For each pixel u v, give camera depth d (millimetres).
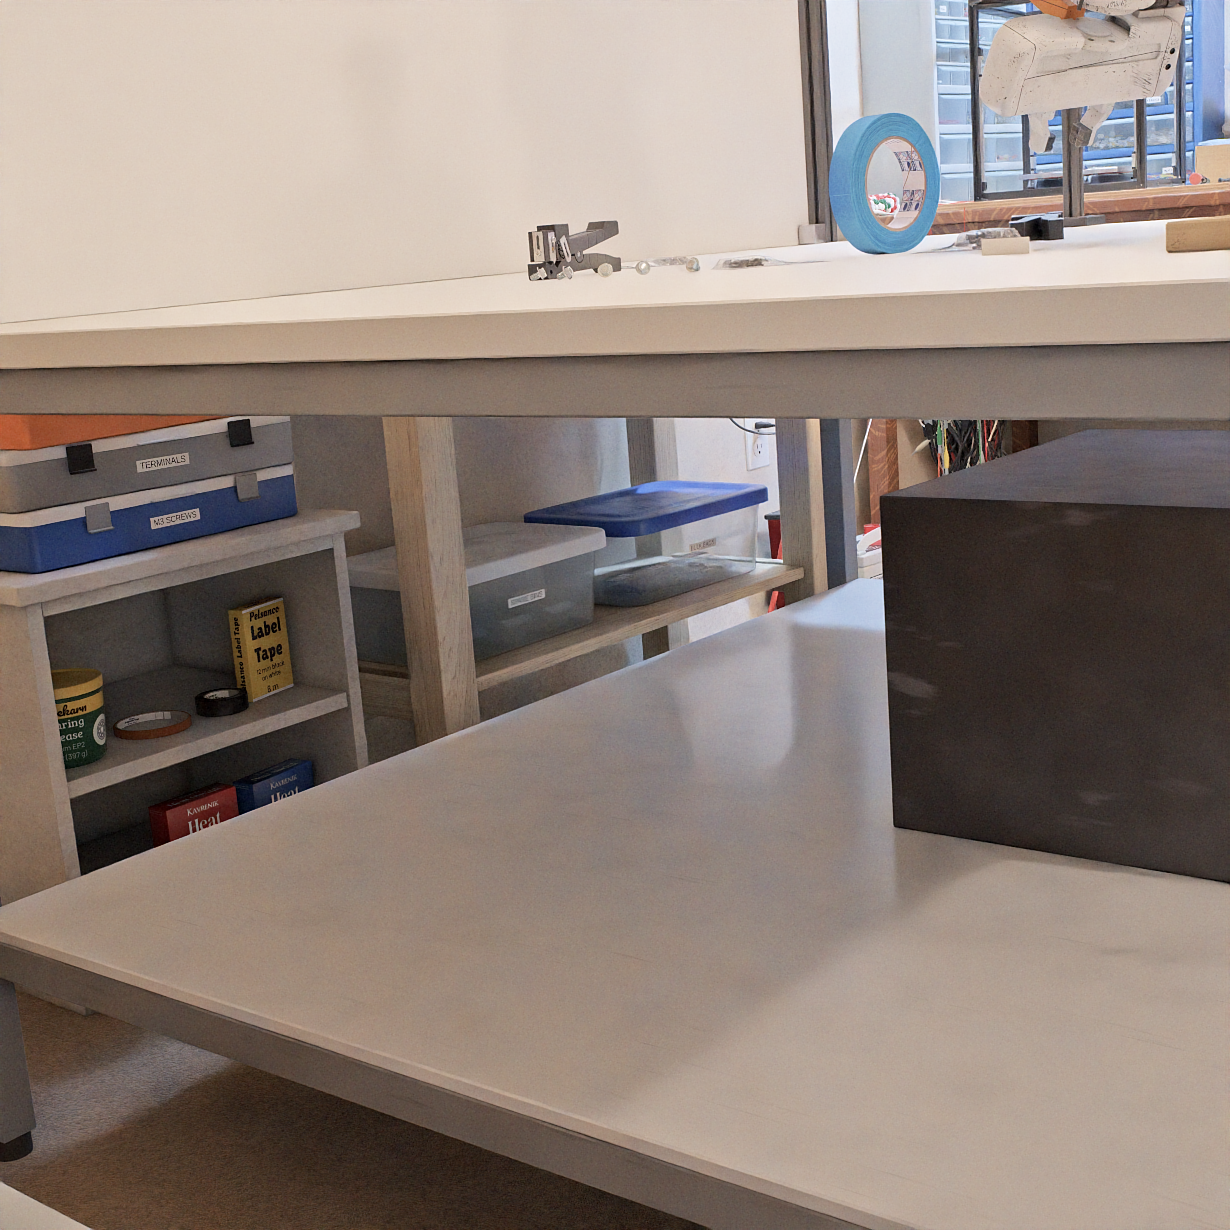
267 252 1744
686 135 2266
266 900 1478
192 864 1581
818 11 2431
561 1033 1189
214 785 2062
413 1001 1258
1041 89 1564
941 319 800
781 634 2284
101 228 1593
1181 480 1435
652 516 2533
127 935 1424
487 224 1988
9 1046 1530
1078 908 1331
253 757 2225
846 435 2545
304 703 2040
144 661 2258
